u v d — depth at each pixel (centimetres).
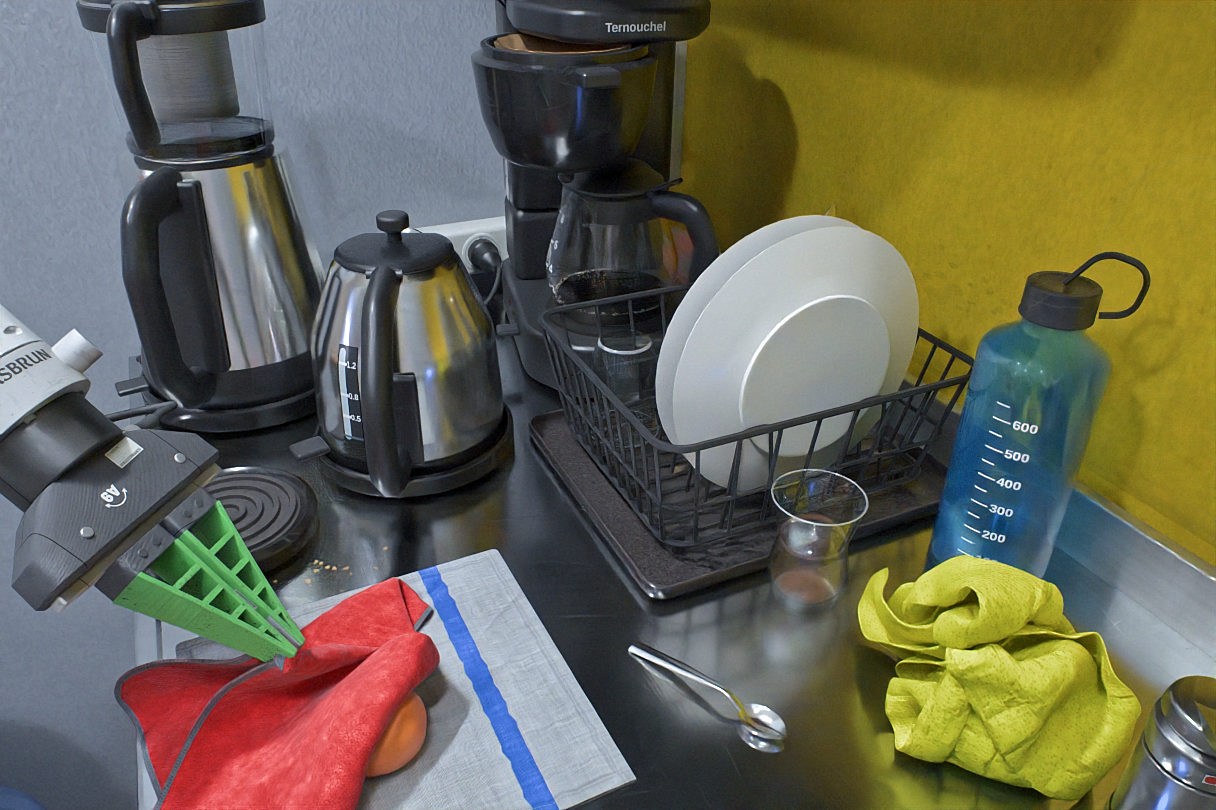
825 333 61.2
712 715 53.5
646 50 71.3
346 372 67.5
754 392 61.0
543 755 50.8
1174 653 58.1
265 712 51.3
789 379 61.8
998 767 48.1
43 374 43.7
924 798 48.8
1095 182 62.1
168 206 69.1
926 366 71.6
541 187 90.6
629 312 78.0
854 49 80.9
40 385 43.3
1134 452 63.7
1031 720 45.8
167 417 79.8
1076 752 47.1
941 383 64.4
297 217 78.3
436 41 96.8
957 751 49.0
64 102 85.3
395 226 68.2
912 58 74.9
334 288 67.5
